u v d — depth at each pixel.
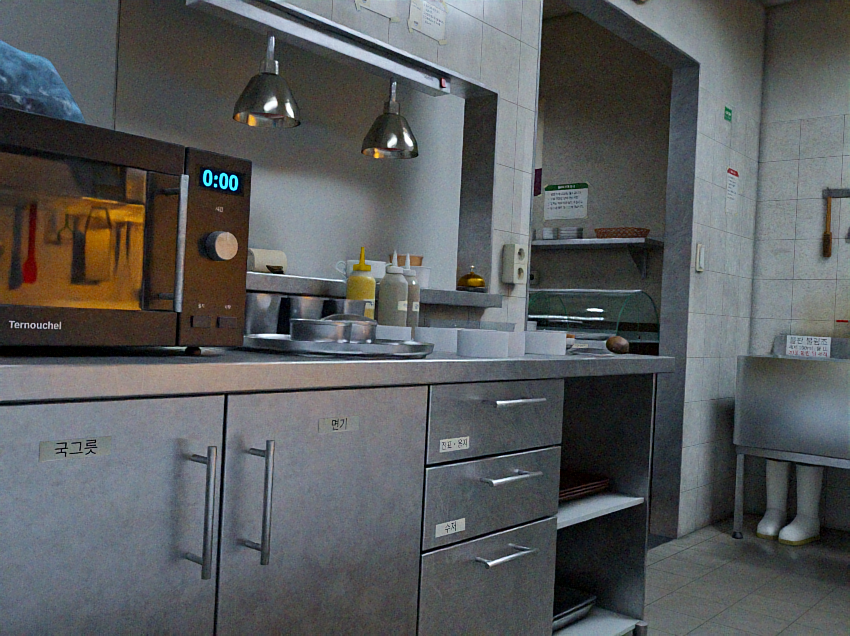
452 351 1.770
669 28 3.421
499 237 2.563
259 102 1.852
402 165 2.776
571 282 4.975
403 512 1.401
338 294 1.970
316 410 1.241
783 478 3.857
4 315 0.957
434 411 1.453
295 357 1.267
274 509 1.187
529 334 1.880
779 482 3.857
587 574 2.272
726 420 4.080
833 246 4.042
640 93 4.722
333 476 1.273
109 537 0.995
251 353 1.320
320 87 2.470
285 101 1.875
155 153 1.096
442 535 1.483
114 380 0.959
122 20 1.962
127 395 0.973
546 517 1.767
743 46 4.060
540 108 5.152
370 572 1.344
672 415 3.698
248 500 1.151
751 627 2.610
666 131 4.614
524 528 1.687
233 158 1.191
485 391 1.566
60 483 0.946
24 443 0.914
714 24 3.776
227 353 1.286
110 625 1.000
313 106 2.451
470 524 1.546
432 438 1.452
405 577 1.411
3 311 0.956
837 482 3.999
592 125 4.914
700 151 3.711
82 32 2.055
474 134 2.575
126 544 1.012
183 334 1.139
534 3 2.660
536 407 1.704
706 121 3.750
